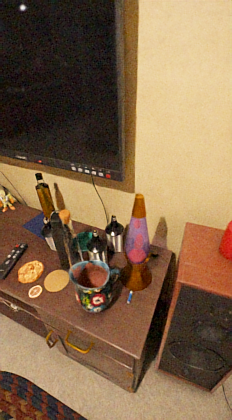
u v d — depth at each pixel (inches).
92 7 19.16
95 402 36.41
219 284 20.70
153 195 34.66
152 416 34.97
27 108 28.79
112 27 19.40
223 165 27.29
